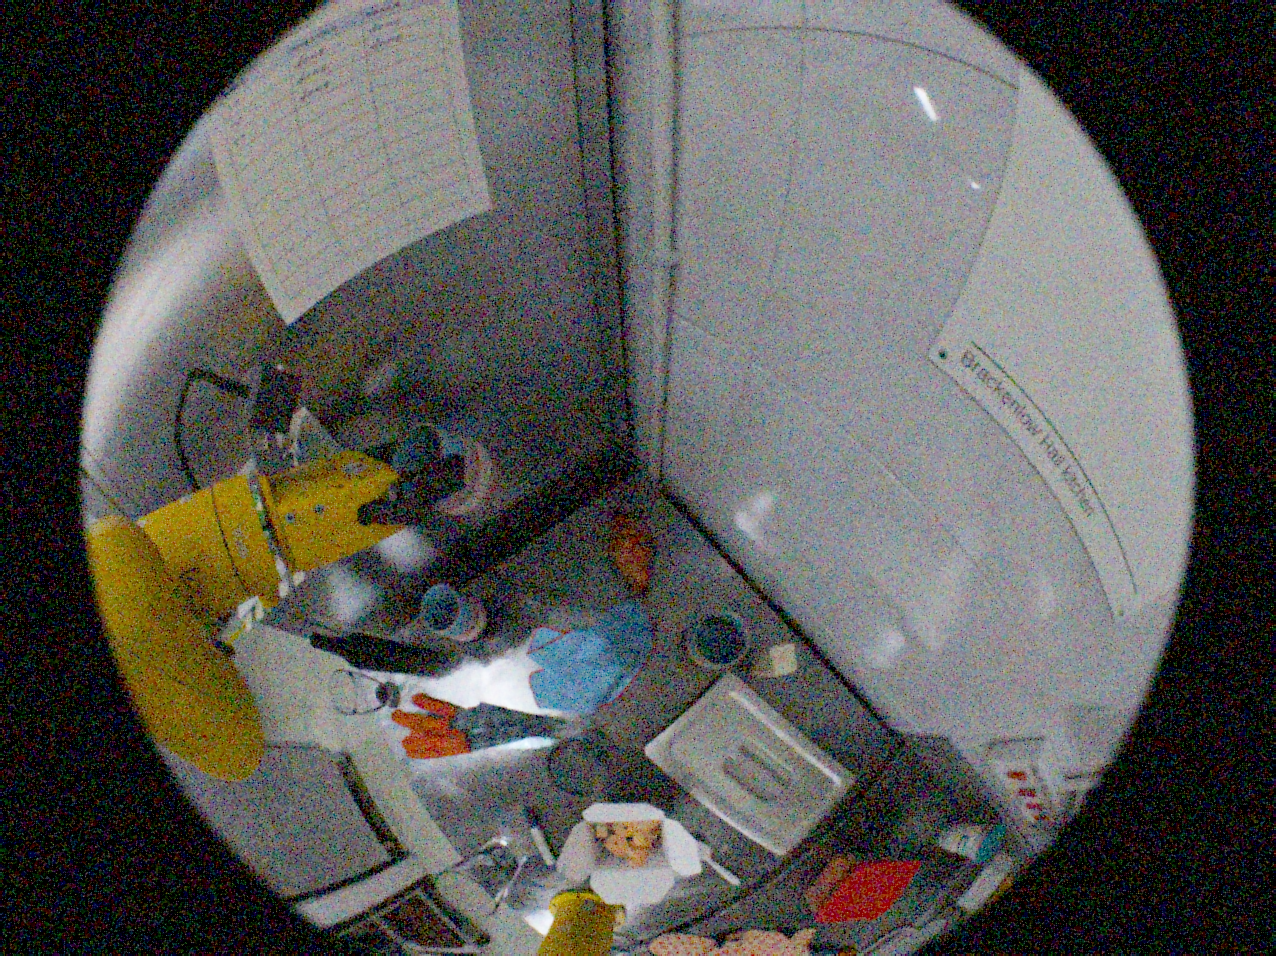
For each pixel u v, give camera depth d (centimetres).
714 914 14.6
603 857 21.4
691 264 27.7
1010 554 12.7
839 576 33.6
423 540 42.1
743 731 35.0
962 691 19.0
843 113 8.4
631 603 47.7
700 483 52.1
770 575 48.3
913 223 10.4
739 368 31.2
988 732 14.1
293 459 17.0
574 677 39.0
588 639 43.7
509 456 44.0
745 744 34.7
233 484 8.2
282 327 13.7
